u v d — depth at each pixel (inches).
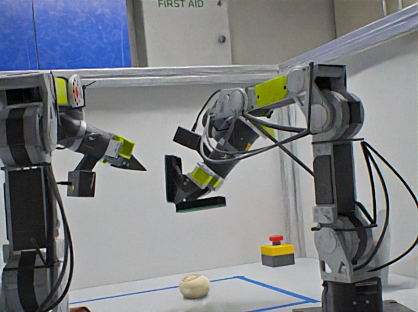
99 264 59.63
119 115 60.24
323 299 36.18
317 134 36.75
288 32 102.49
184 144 44.03
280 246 61.20
